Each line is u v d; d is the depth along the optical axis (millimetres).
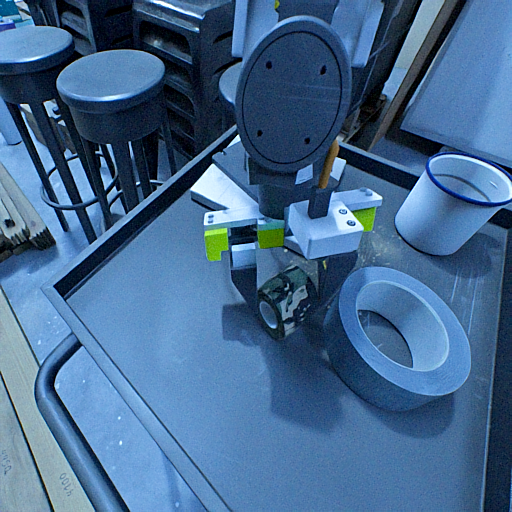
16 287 1273
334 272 240
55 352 312
